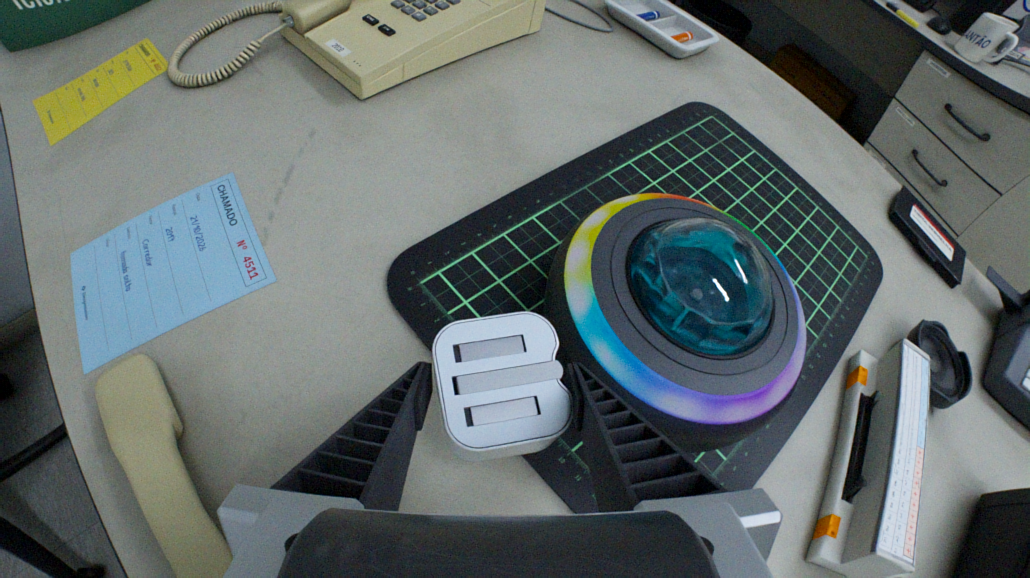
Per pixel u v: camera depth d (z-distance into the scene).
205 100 0.393
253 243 0.320
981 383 0.347
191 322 0.284
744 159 0.437
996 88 0.901
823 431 0.303
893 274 0.399
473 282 0.324
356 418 0.146
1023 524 0.239
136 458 0.199
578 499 0.260
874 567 0.221
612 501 0.121
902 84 1.099
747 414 0.228
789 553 0.254
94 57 0.424
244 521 0.087
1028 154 0.922
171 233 0.315
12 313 0.874
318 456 0.123
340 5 0.424
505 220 0.355
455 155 0.388
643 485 0.110
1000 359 0.342
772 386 0.232
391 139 0.389
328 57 0.407
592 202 0.376
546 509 0.259
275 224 0.332
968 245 1.302
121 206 0.321
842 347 0.339
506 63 0.465
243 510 0.088
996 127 0.946
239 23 0.467
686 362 0.231
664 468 0.123
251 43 0.404
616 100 0.457
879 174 0.487
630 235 0.267
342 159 0.371
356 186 0.358
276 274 0.311
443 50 0.430
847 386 0.322
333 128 0.388
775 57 1.869
